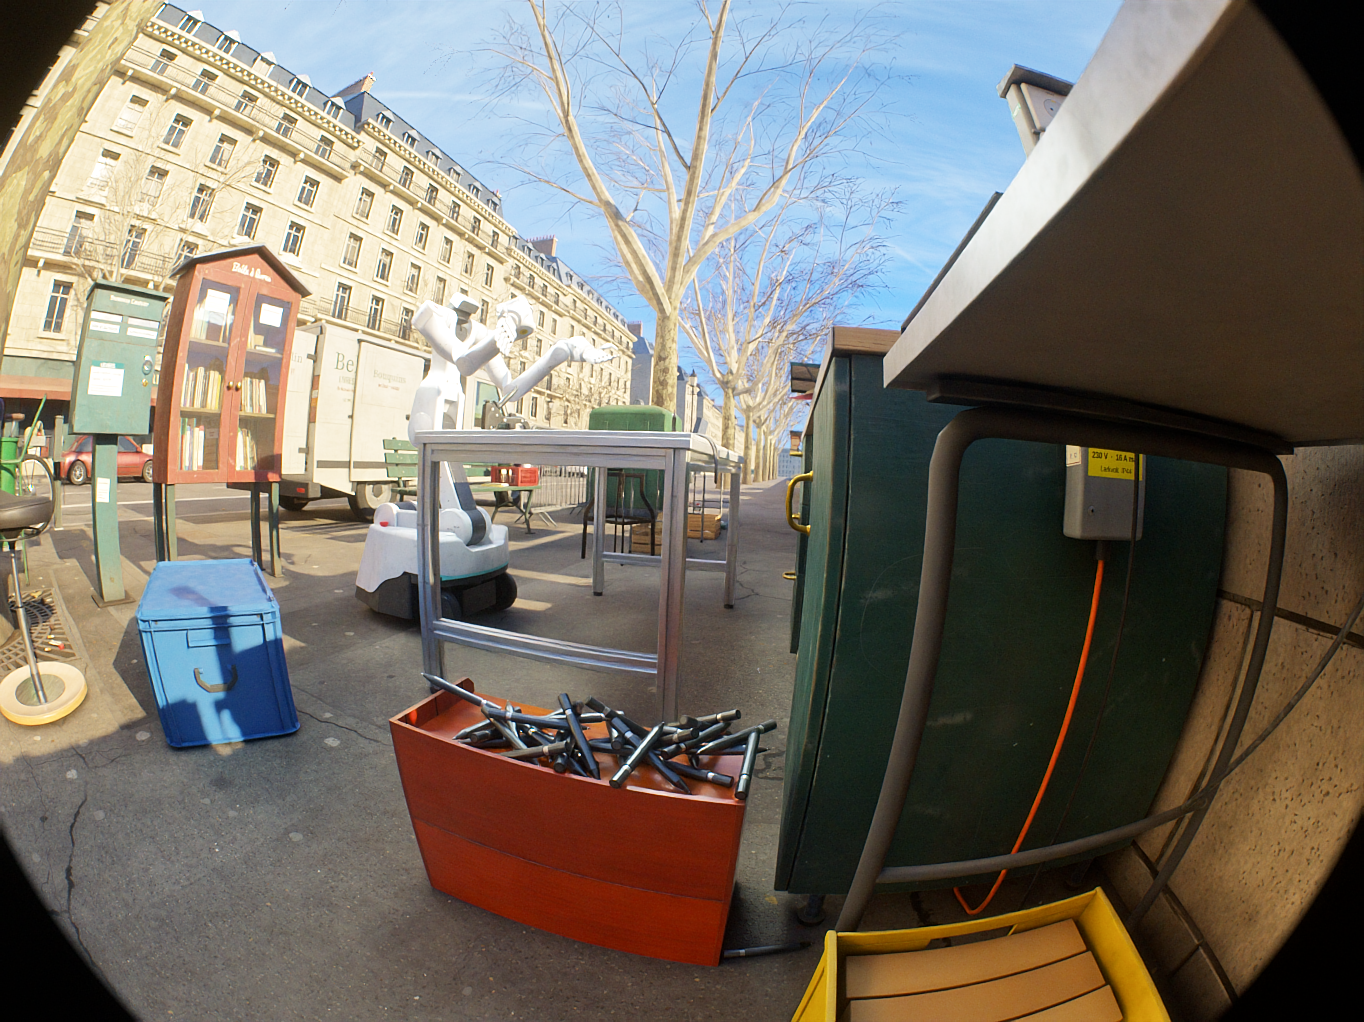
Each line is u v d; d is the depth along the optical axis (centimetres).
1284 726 17.9
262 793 61.2
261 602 87.4
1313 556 19.4
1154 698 40.8
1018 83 37.9
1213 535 38.4
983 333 21.5
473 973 39.2
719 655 181.2
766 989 41.0
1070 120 6.6
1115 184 7.1
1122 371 21.7
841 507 50.4
